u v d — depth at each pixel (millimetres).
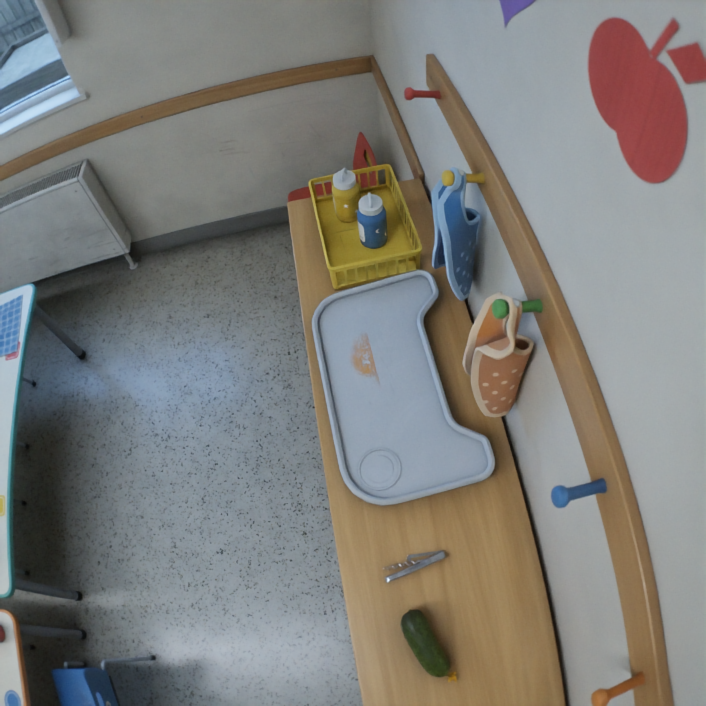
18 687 1045
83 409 2037
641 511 490
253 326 2132
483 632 819
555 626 830
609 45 351
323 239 1161
